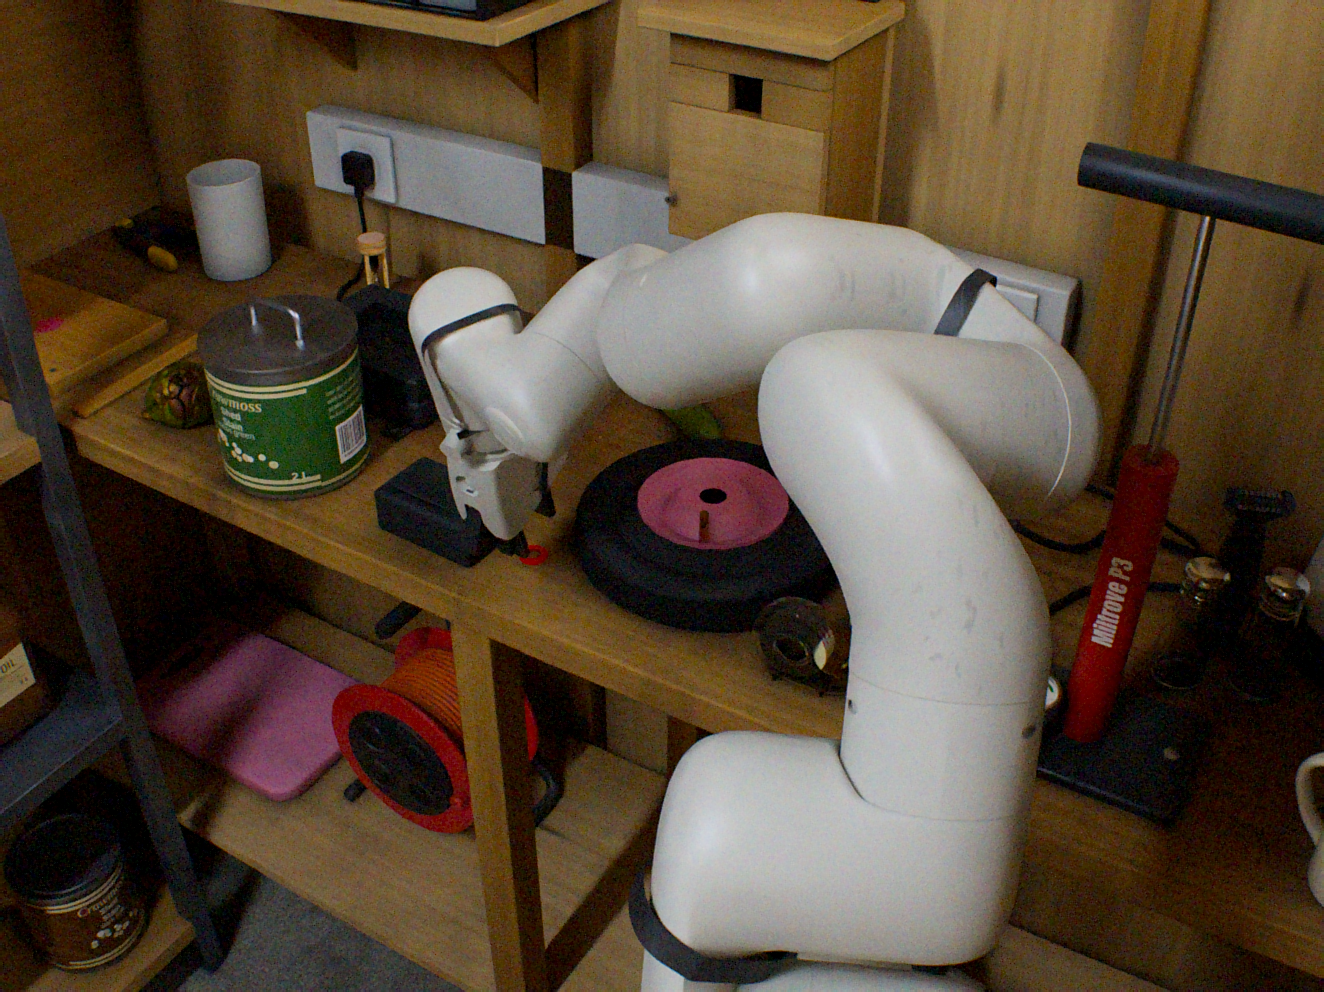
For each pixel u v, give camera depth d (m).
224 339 1.238
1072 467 0.606
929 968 1.429
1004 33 1.178
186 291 1.642
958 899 0.538
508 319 0.901
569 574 1.188
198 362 1.495
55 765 1.489
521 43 1.391
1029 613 0.532
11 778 1.470
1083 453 0.607
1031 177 1.233
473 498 1.034
